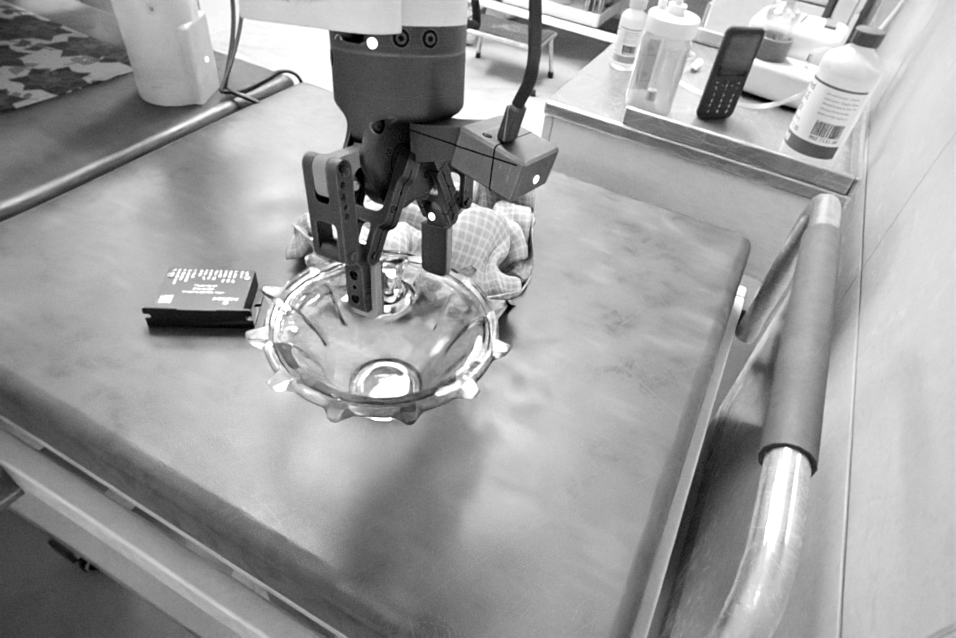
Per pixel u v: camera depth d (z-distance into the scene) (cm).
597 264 62.2
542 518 40.7
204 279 51.0
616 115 84.2
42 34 86.9
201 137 71.6
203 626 86.5
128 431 42.0
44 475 48.0
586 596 37.3
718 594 86.1
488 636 35.0
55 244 55.2
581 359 51.9
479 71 303.1
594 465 44.2
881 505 49.4
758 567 28.6
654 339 54.8
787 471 31.9
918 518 43.2
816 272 45.1
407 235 52.9
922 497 43.9
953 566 37.5
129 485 42.4
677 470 45.3
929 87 90.4
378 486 41.0
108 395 44.0
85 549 92.4
